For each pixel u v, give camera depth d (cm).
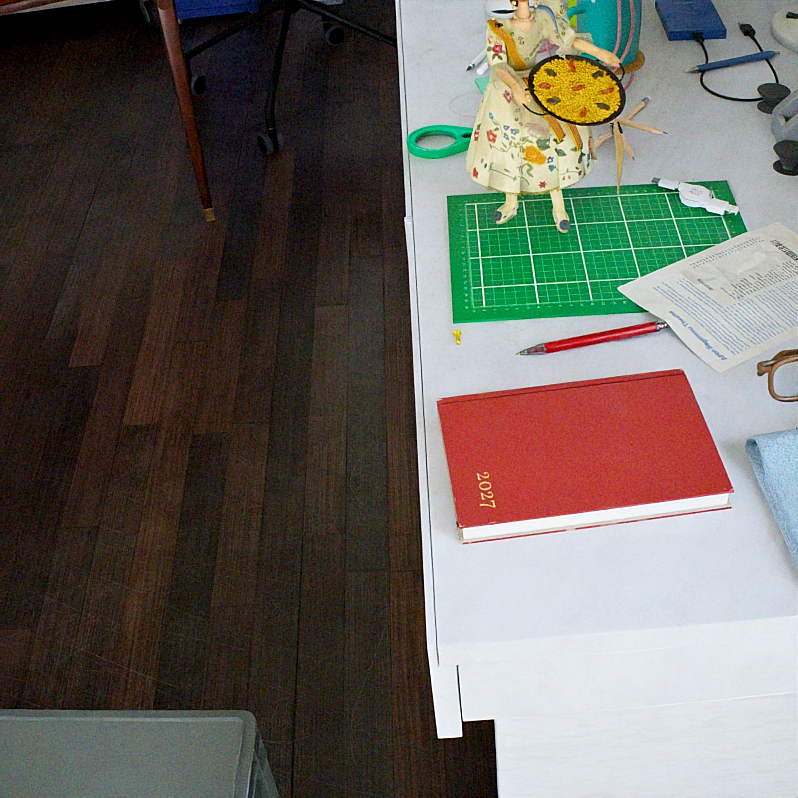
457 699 86.0
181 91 244.3
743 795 97.6
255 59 331.7
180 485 203.6
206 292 246.3
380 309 236.8
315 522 194.6
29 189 286.8
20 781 113.3
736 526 87.1
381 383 219.6
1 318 246.0
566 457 91.3
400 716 165.0
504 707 86.7
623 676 84.5
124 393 223.7
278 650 175.5
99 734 117.1
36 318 244.8
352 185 273.9
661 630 80.9
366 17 347.9
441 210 122.9
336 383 220.7
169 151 294.4
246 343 232.1
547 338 105.6
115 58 342.2
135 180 284.9
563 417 94.7
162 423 216.2
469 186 126.0
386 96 306.9
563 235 117.0
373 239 256.0
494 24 105.4
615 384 97.2
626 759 92.5
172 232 265.3
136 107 315.5
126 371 228.7
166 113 310.8
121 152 296.6
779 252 112.4
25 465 210.7
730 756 93.0
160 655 176.5
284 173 280.8
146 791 111.7
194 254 257.6
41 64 344.9
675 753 92.2
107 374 228.5
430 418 98.9
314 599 182.3
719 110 135.0
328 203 268.8
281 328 234.8
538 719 88.0
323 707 167.2
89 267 257.5
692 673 84.6
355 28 295.0
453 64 149.0
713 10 153.3
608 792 96.0
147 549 192.9
